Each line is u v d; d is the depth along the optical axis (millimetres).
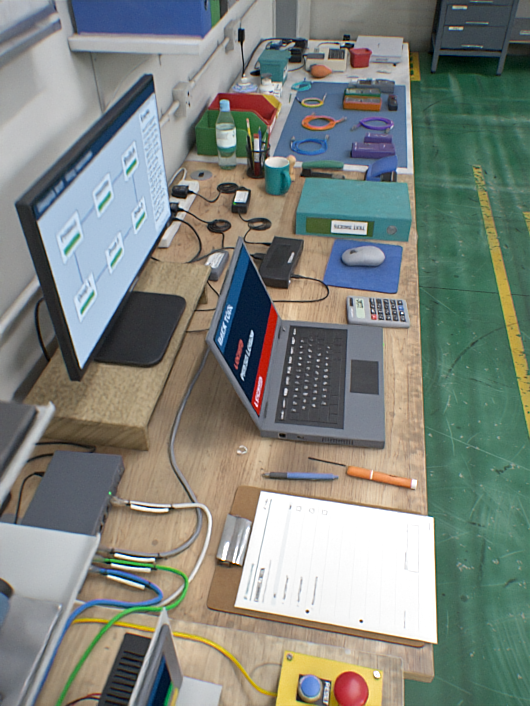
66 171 861
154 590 910
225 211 1823
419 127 4218
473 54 4962
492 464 2009
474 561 1747
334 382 1225
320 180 1872
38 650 551
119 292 1106
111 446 1139
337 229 1683
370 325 1392
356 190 1803
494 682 1502
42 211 807
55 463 1058
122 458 1117
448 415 2176
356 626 873
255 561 952
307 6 5263
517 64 5268
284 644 803
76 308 938
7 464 460
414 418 1183
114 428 1099
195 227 1754
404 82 2699
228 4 1401
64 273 886
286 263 1546
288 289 1515
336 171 1950
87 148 919
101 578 940
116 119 1013
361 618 882
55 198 837
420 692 1487
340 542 975
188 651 798
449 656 1550
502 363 2380
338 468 1094
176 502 1043
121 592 922
